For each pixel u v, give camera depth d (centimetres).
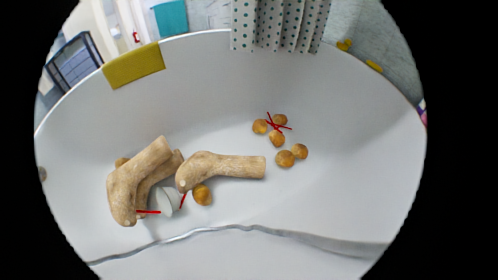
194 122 55.4
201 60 37.4
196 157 35.6
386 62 17.9
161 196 33.8
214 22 94.2
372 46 21.2
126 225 16.9
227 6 57.0
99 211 24.1
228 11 59.2
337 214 11.8
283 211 27.8
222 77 45.9
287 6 23.2
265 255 12.0
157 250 20.0
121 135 42.0
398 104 13.8
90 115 27.8
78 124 24.8
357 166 21.1
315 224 13.6
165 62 32.6
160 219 30.3
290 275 5.7
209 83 45.7
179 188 27.0
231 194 37.6
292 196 33.9
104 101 29.2
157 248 21.0
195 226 29.8
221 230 28.4
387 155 11.1
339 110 45.5
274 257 10.6
